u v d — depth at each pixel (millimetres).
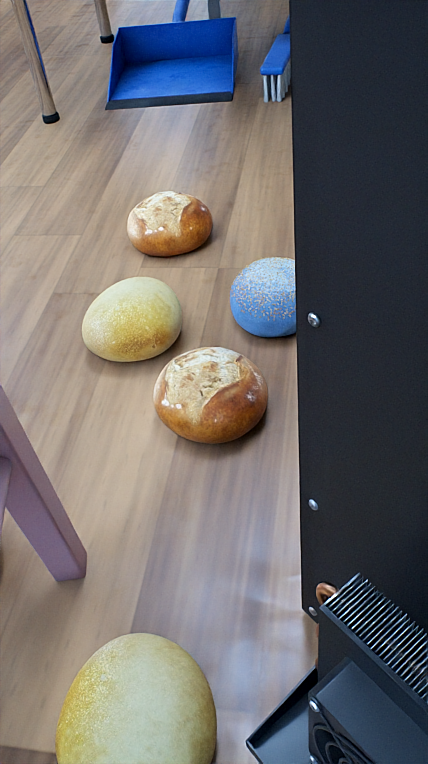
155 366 718
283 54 1155
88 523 585
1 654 509
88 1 1709
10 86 1347
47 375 727
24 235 937
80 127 1173
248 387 620
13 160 1108
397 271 239
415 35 187
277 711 416
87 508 596
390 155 215
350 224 246
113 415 674
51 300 823
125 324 688
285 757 410
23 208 992
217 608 516
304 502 400
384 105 207
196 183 989
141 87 1262
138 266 854
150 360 726
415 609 358
